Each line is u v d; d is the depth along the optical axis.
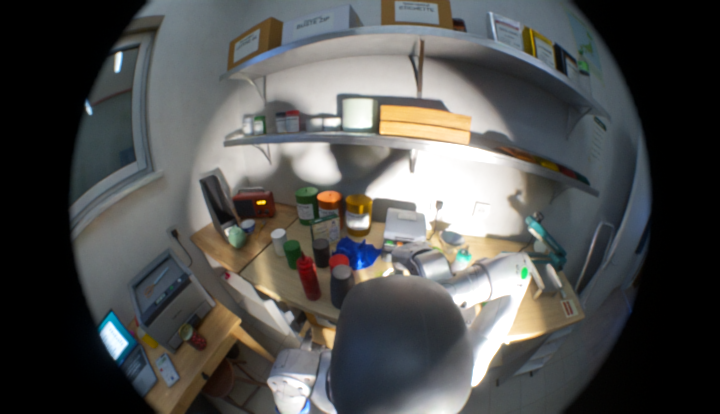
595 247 0.475
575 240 0.573
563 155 0.474
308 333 0.526
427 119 0.485
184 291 0.377
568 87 0.227
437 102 0.632
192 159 0.680
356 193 0.938
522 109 0.498
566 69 0.205
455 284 0.193
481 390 0.530
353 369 0.068
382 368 0.063
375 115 0.629
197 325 0.401
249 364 0.739
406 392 0.050
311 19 0.405
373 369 0.064
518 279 0.173
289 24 0.425
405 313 0.091
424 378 0.054
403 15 0.339
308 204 0.847
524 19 0.241
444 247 0.731
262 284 0.538
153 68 0.230
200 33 0.376
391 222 0.687
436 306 0.096
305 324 0.958
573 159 0.445
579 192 0.479
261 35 0.451
